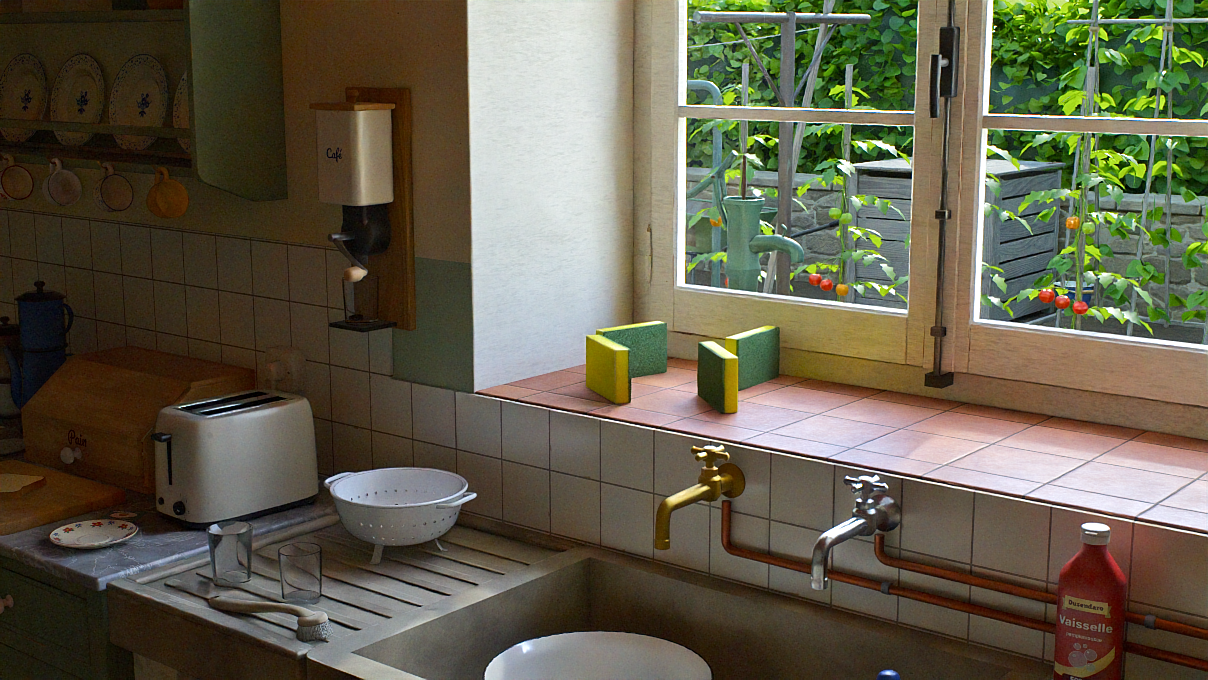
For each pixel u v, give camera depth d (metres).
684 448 2.401
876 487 2.123
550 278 2.805
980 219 2.515
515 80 2.672
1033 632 2.074
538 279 2.780
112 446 2.881
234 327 3.070
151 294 3.230
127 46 3.168
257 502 2.686
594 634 2.338
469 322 2.667
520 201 2.719
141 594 2.336
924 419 2.473
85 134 3.232
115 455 2.879
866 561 2.223
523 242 2.737
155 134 2.824
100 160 2.944
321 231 2.874
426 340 2.741
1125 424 2.415
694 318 2.894
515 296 2.738
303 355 2.941
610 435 2.493
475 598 2.315
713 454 2.290
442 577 2.441
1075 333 2.437
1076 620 1.927
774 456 2.297
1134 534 1.965
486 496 2.693
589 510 2.546
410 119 2.678
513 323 2.742
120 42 3.181
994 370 2.526
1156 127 2.309
